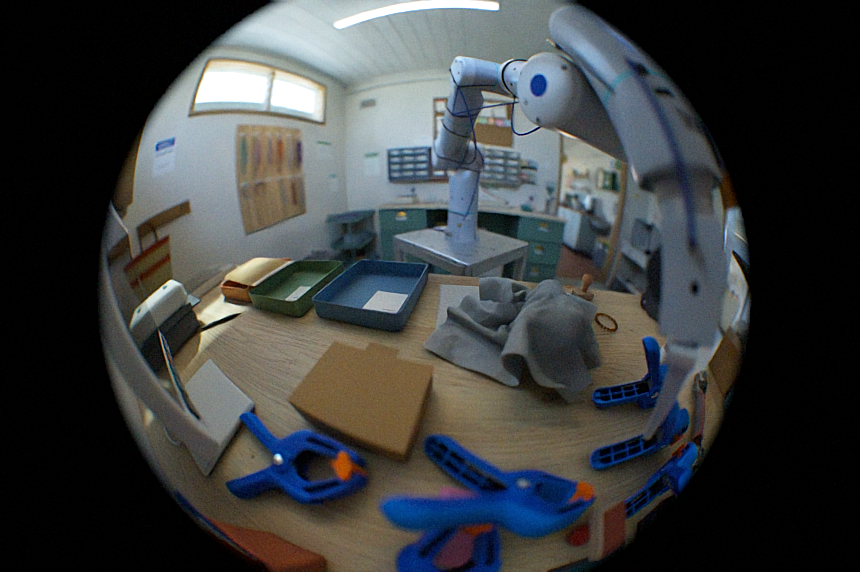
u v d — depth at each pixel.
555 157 1.761
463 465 0.133
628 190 1.595
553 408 0.190
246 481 0.075
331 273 0.448
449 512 0.066
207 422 0.117
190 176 0.488
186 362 0.195
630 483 0.058
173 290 0.204
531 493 0.080
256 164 1.008
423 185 2.291
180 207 0.487
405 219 2.035
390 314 0.307
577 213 3.260
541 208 2.128
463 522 0.065
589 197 2.992
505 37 0.619
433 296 0.424
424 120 1.863
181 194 0.468
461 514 0.067
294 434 0.138
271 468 0.099
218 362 0.225
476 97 0.369
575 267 2.897
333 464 0.114
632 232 1.851
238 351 0.259
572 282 2.412
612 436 0.128
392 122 1.922
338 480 0.105
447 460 0.147
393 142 2.061
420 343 0.306
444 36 0.755
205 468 0.060
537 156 1.821
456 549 0.066
